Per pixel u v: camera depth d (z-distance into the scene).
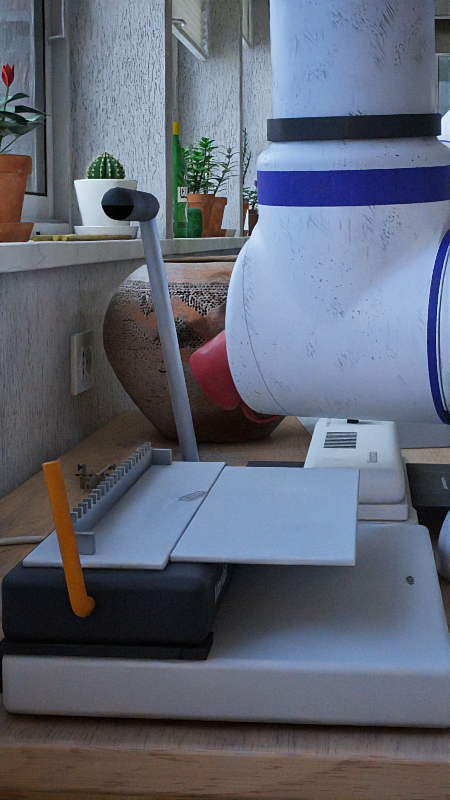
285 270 1.084
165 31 2.599
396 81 1.048
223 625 0.816
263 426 1.800
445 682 0.737
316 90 1.052
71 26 2.606
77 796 0.817
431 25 1.071
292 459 1.664
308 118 1.055
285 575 0.936
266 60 5.538
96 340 1.973
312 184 1.053
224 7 4.052
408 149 1.051
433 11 1.076
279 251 1.086
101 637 0.755
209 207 3.507
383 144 1.049
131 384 1.786
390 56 1.043
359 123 1.043
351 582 0.916
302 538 0.820
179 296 1.718
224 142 4.098
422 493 1.284
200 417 1.761
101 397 2.014
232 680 0.749
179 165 3.086
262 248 1.108
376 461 1.206
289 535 0.829
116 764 0.736
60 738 0.743
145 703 0.756
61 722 0.768
